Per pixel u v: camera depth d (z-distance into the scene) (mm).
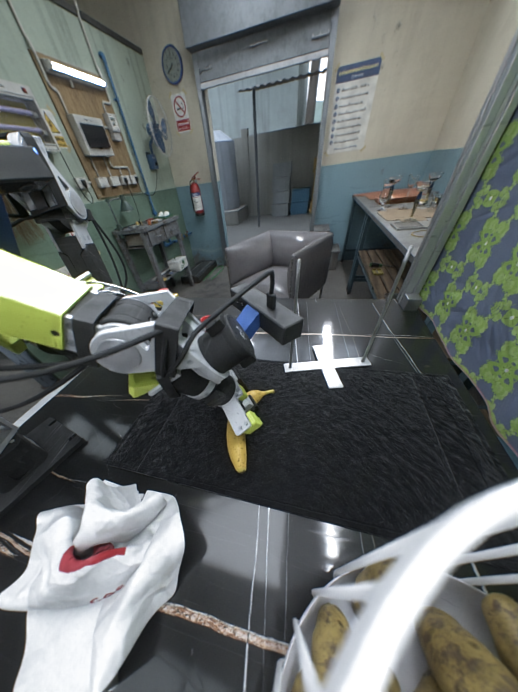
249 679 195
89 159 1906
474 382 399
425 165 2422
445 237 500
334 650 160
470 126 1784
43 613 234
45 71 1542
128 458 363
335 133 2410
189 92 2451
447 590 203
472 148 401
